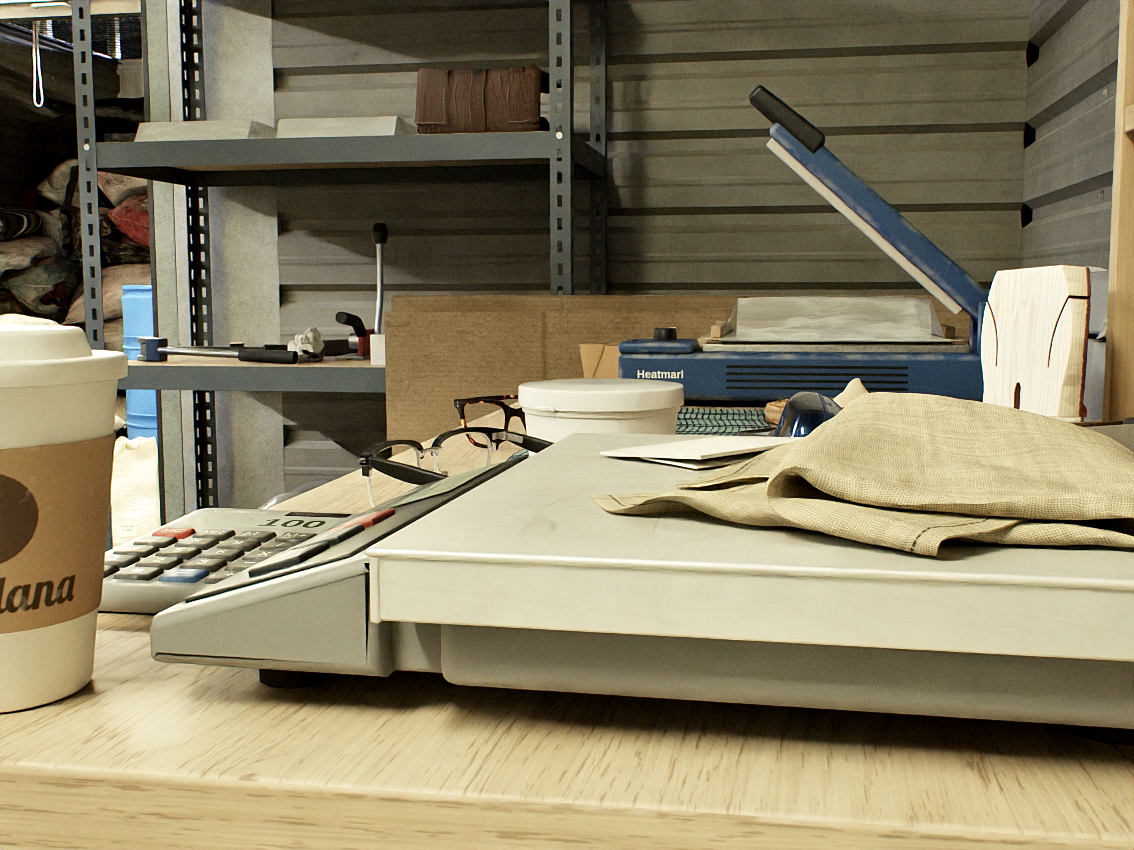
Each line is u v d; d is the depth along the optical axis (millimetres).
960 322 1774
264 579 406
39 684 407
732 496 393
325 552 426
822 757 364
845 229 2476
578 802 334
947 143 2440
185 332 2737
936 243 2444
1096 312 990
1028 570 334
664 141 2533
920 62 2433
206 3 2651
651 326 1851
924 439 443
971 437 451
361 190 2633
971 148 2421
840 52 2448
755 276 2512
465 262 2610
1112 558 348
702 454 515
